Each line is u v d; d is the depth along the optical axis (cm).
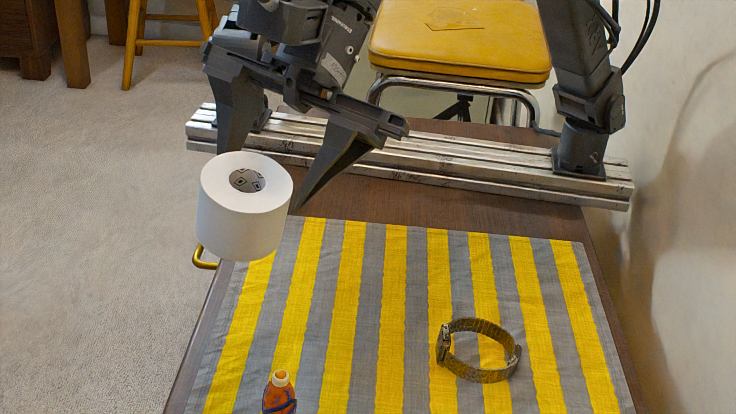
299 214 96.6
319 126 108.9
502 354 77.3
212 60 56.5
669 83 98.5
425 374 74.1
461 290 85.6
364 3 55.3
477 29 133.6
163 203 197.7
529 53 126.4
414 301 83.3
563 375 75.4
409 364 75.1
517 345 75.7
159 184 205.4
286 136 105.7
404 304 82.9
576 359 77.4
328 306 81.7
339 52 55.0
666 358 91.2
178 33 290.6
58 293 165.1
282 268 86.8
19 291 164.8
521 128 122.2
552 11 81.9
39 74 254.2
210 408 68.7
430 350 77.1
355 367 74.3
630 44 116.0
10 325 155.7
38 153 214.9
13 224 185.4
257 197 52.8
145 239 183.9
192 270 175.0
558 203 103.3
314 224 94.8
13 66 263.7
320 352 75.7
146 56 279.4
